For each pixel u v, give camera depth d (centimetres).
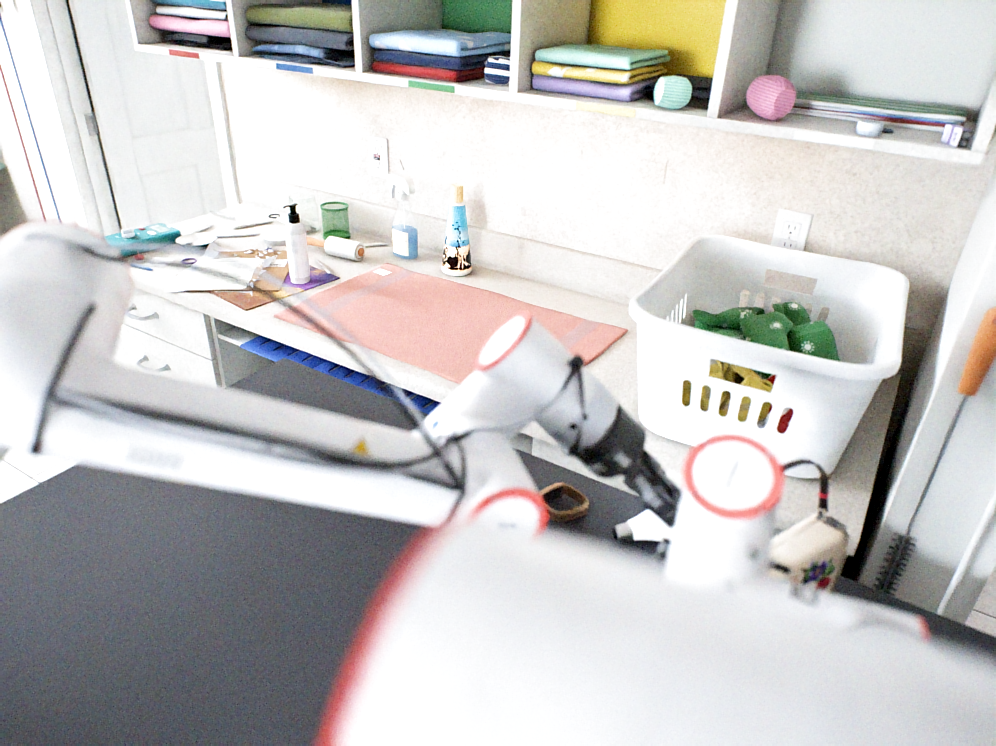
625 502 114.7
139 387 50.4
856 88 134.5
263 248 203.1
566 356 72.4
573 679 16.8
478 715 16.6
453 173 192.2
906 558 110.5
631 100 133.6
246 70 217.2
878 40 129.7
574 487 117.6
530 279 189.4
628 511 112.8
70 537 103.7
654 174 162.9
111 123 292.1
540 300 177.7
